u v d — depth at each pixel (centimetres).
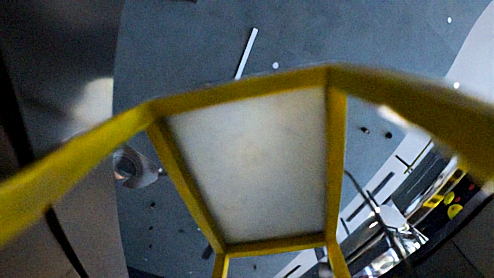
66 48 13.9
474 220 46.9
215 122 27.6
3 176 12.0
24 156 13.8
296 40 195.0
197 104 23.5
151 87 217.0
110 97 24.6
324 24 186.3
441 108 7.1
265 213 37.9
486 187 44.2
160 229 360.2
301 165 31.8
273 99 26.0
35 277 17.4
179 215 335.6
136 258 435.4
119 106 227.5
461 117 6.0
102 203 30.8
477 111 5.1
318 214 38.5
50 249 19.2
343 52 200.8
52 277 20.2
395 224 98.1
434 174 76.0
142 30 184.0
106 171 29.7
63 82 15.2
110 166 30.7
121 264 48.3
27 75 10.9
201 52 199.5
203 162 31.2
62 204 19.5
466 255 44.9
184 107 23.6
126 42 189.0
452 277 45.9
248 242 43.3
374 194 315.6
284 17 183.3
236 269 447.6
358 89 15.2
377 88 12.3
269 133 28.6
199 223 35.5
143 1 168.8
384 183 303.0
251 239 42.7
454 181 66.4
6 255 13.8
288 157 30.9
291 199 35.9
